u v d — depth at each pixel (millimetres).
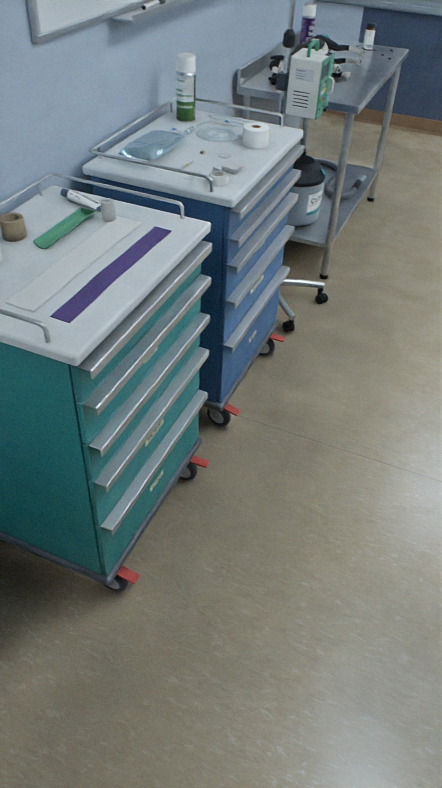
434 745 1608
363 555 2025
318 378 2676
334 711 1661
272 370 2705
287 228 2393
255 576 1954
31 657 1739
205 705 1660
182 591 1906
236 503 2163
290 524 2105
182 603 1877
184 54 2097
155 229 1609
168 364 1639
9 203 1715
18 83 1615
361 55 3132
